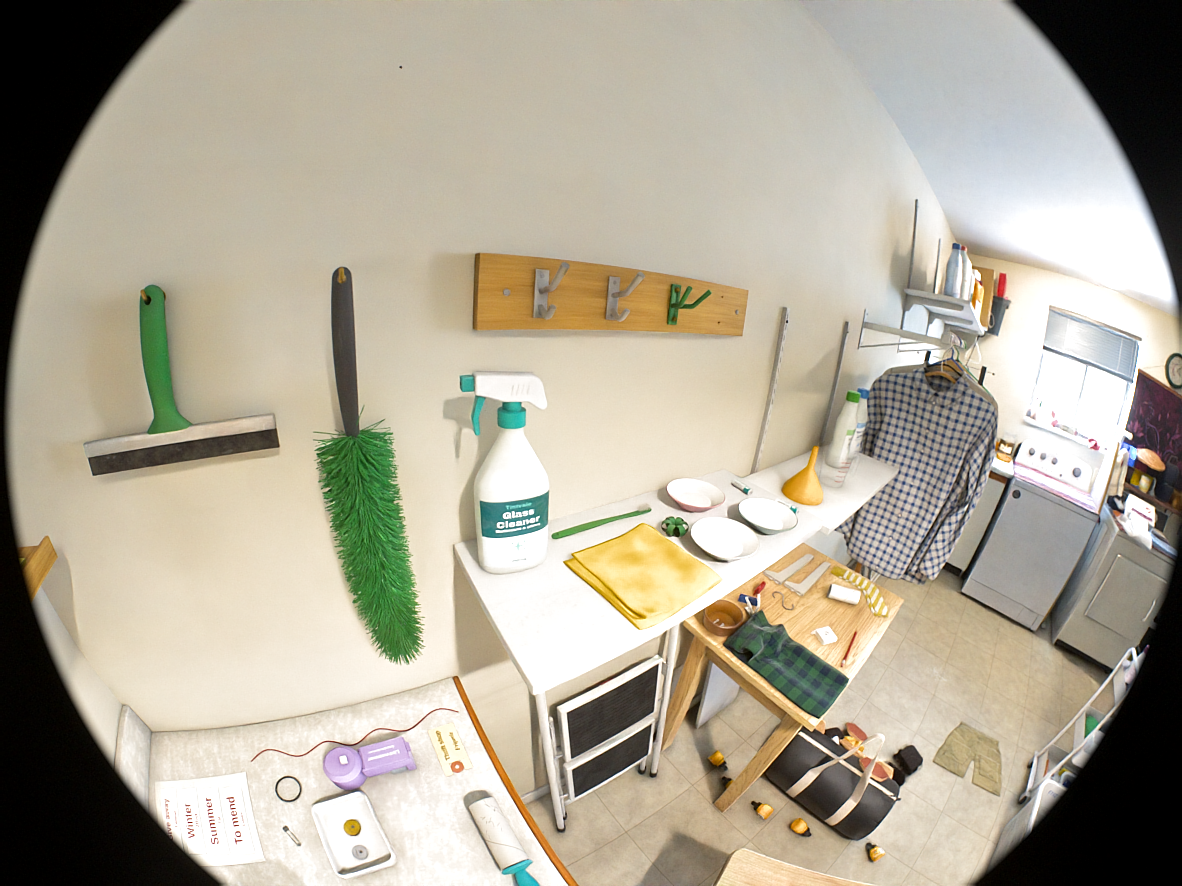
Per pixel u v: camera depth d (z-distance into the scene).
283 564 0.388
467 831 0.344
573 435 0.588
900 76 0.681
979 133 0.745
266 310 0.309
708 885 0.672
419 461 0.463
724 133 0.559
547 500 0.479
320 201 0.305
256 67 0.201
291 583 0.399
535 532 0.477
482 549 0.464
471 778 0.425
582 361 0.555
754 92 0.564
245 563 0.356
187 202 0.219
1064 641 1.154
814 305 0.888
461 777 0.424
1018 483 1.599
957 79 0.556
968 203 1.332
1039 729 0.790
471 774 0.432
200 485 0.306
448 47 0.304
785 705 0.716
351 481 0.343
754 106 0.575
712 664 1.199
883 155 0.943
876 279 1.110
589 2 0.355
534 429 0.546
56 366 0.155
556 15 0.345
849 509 0.764
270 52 0.201
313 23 0.210
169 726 0.285
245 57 0.187
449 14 0.284
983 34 0.332
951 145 0.917
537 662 0.356
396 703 0.522
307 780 0.341
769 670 0.798
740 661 0.847
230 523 0.337
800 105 0.645
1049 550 1.388
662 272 0.584
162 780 0.195
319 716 0.453
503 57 0.341
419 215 0.369
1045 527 1.427
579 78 0.400
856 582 1.115
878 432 1.162
